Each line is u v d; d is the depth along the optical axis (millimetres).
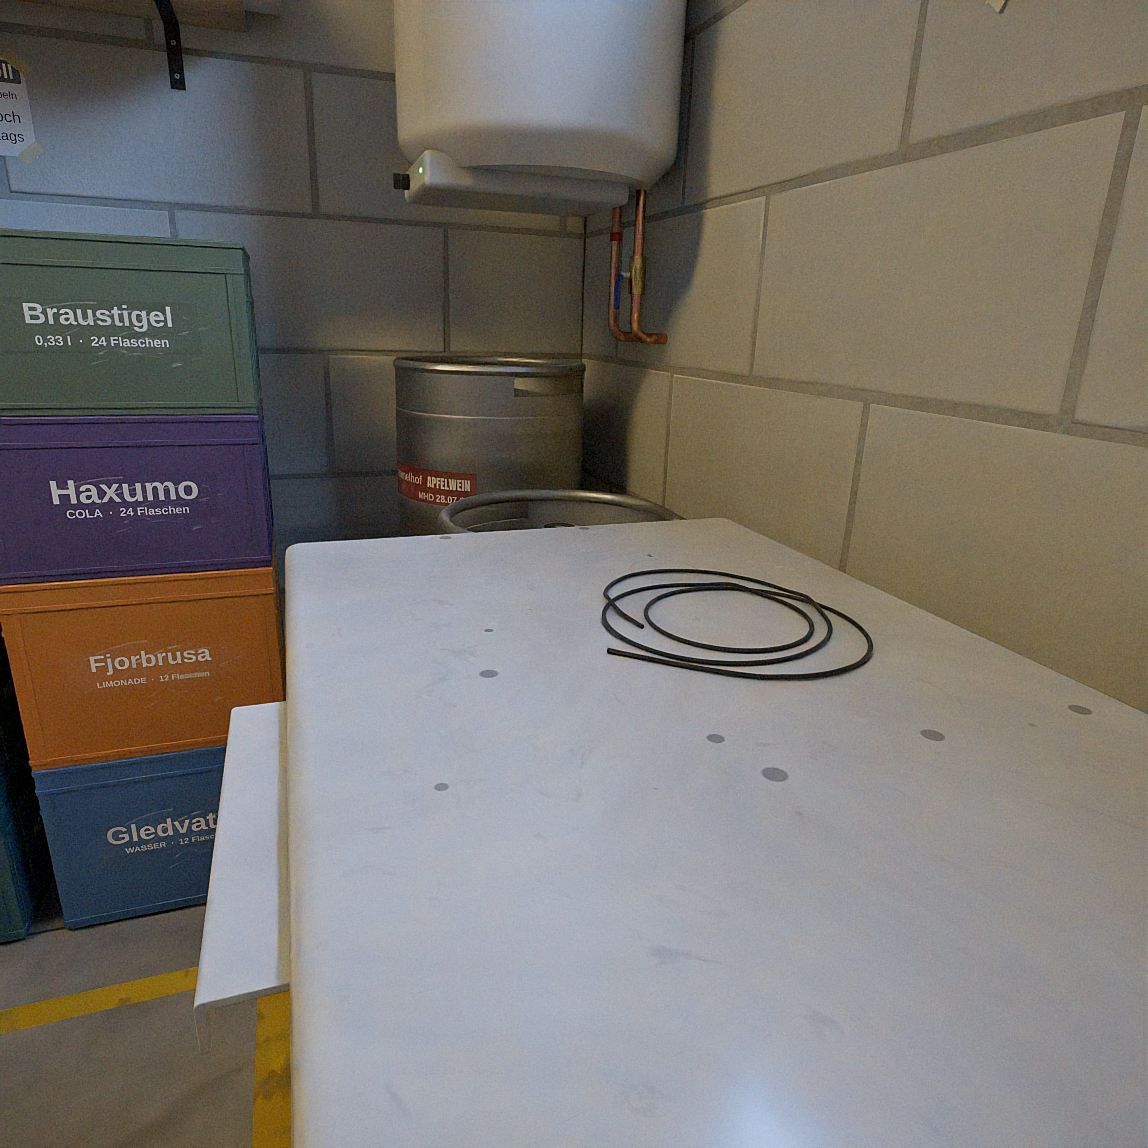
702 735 445
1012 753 436
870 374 884
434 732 439
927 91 778
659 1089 239
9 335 1100
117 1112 1087
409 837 350
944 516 799
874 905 318
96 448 1179
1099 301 630
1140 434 609
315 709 461
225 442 1235
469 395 1315
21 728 1425
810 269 970
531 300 1667
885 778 408
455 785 390
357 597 645
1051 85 655
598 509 1329
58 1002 1255
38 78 1287
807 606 657
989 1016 268
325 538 1672
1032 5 665
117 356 1152
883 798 391
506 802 378
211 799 1406
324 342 1554
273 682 1380
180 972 1319
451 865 333
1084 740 453
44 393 1136
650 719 461
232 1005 1260
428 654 541
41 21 1268
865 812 379
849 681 519
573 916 307
